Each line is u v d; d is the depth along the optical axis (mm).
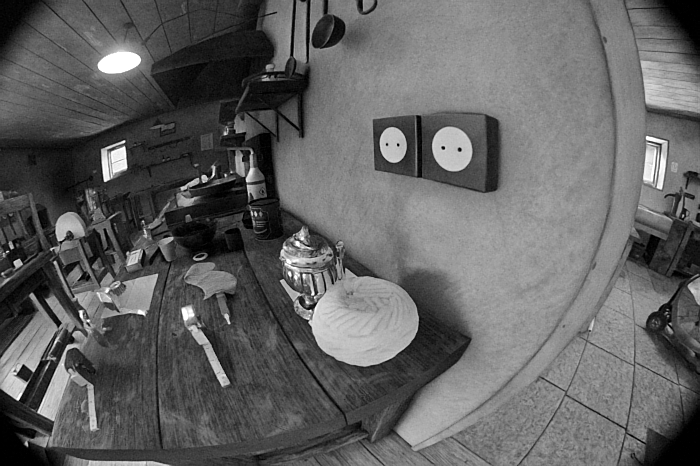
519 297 199
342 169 464
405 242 359
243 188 1121
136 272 414
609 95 58
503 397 194
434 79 218
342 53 342
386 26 228
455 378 302
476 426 528
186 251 545
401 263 379
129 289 339
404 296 236
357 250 495
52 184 1331
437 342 262
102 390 93
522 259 193
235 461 240
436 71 209
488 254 233
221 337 271
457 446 450
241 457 282
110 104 1362
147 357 190
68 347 498
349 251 527
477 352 259
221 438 111
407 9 180
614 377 339
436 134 219
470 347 271
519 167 174
